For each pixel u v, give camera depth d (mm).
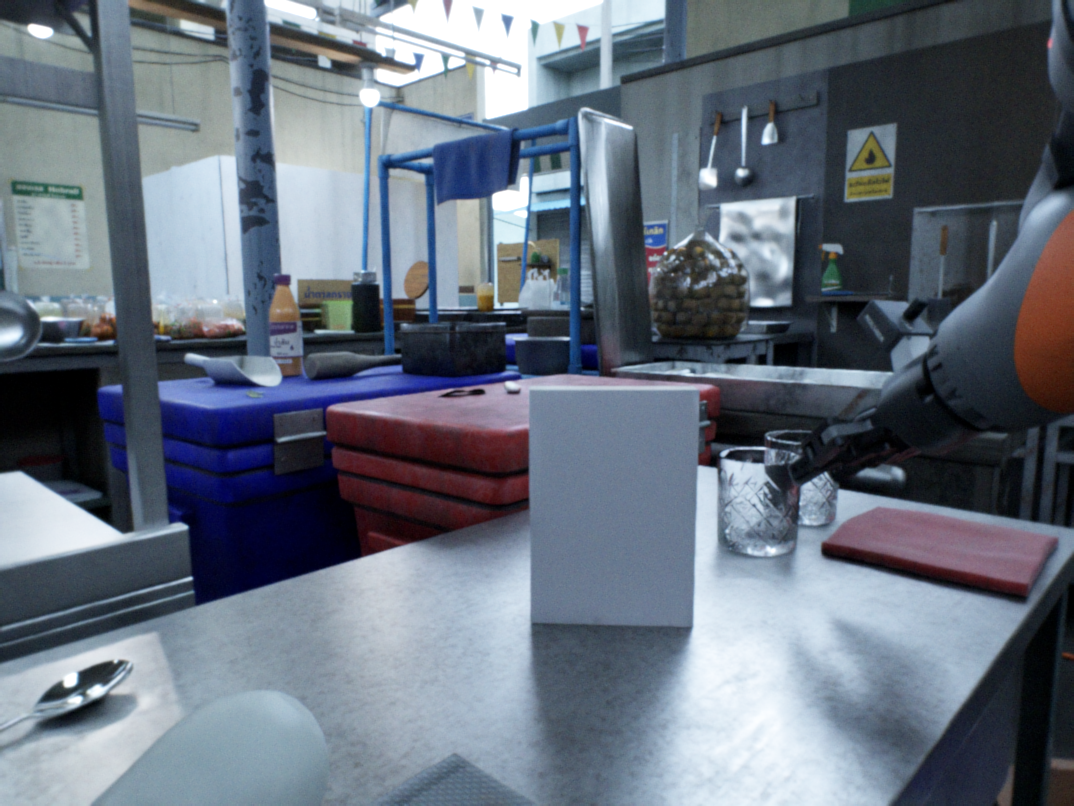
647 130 3950
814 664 529
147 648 559
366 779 405
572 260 1722
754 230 3493
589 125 1670
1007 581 648
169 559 687
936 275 3065
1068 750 1757
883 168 3163
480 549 776
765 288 3501
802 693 490
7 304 644
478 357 1556
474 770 410
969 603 632
